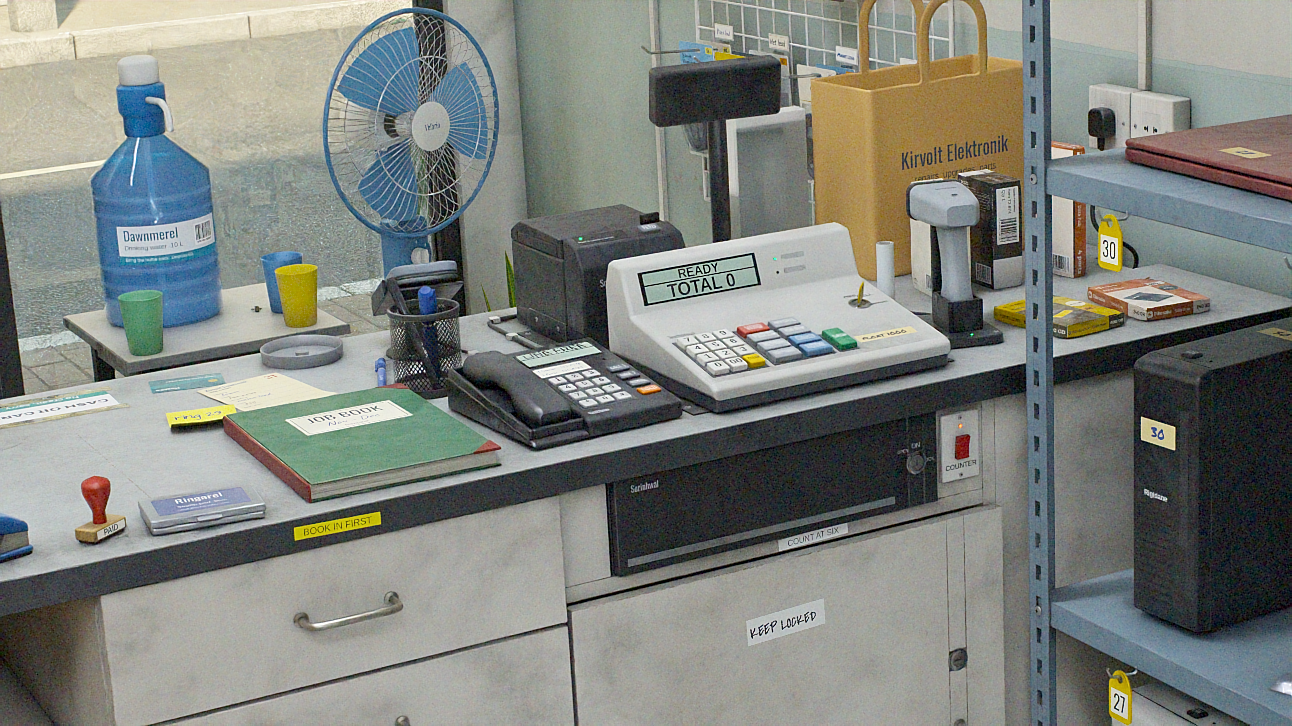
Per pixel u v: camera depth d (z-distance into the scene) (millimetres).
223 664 2360
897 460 2703
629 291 2750
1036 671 2783
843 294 2829
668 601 2592
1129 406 2866
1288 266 2247
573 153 4692
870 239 3141
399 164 4323
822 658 2706
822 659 2707
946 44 3526
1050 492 2750
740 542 2626
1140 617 2683
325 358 2895
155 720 2339
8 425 2720
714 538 2608
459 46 4782
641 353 2737
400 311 2752
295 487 2433
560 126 4722
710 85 3032
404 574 2434
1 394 4498
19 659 2667
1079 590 2770
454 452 2469
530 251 2964
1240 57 2979
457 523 2450
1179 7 3063
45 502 2447
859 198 3146
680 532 2586
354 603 2414
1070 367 2777
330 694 2423
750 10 4004
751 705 2673
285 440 2541
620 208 3017
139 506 2379
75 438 2659
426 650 2464
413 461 2447
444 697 2486
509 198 4905
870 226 3136
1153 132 3101
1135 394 2615
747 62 3046
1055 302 2931
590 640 2555
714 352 2665
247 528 2336
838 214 3194
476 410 2623
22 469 2559
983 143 3201
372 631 2430
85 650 2370
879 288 3020
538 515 2493
